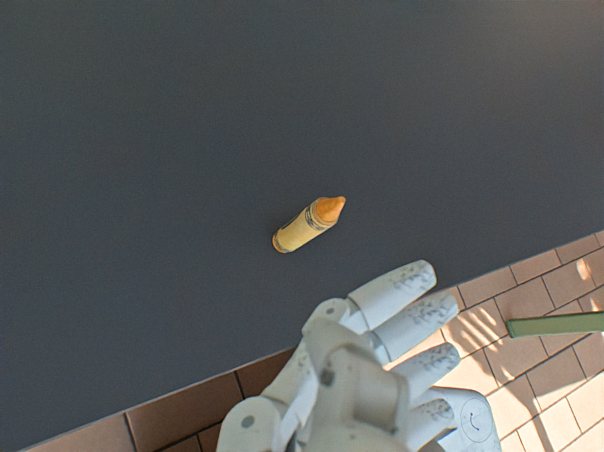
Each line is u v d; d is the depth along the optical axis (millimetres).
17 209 263
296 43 380
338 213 260
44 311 255
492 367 1273
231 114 337
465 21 481
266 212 327
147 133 307
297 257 327
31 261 259
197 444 918
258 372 1006
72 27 306
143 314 275
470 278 388
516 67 495
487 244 407
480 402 758
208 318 290
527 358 1334
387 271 356
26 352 247
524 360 1327
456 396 744
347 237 349
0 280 251
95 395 254
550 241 442
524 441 1249
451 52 458
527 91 492
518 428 1252
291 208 336
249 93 348
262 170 335
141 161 300
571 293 1485
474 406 751
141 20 328
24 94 282
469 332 1274
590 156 506
